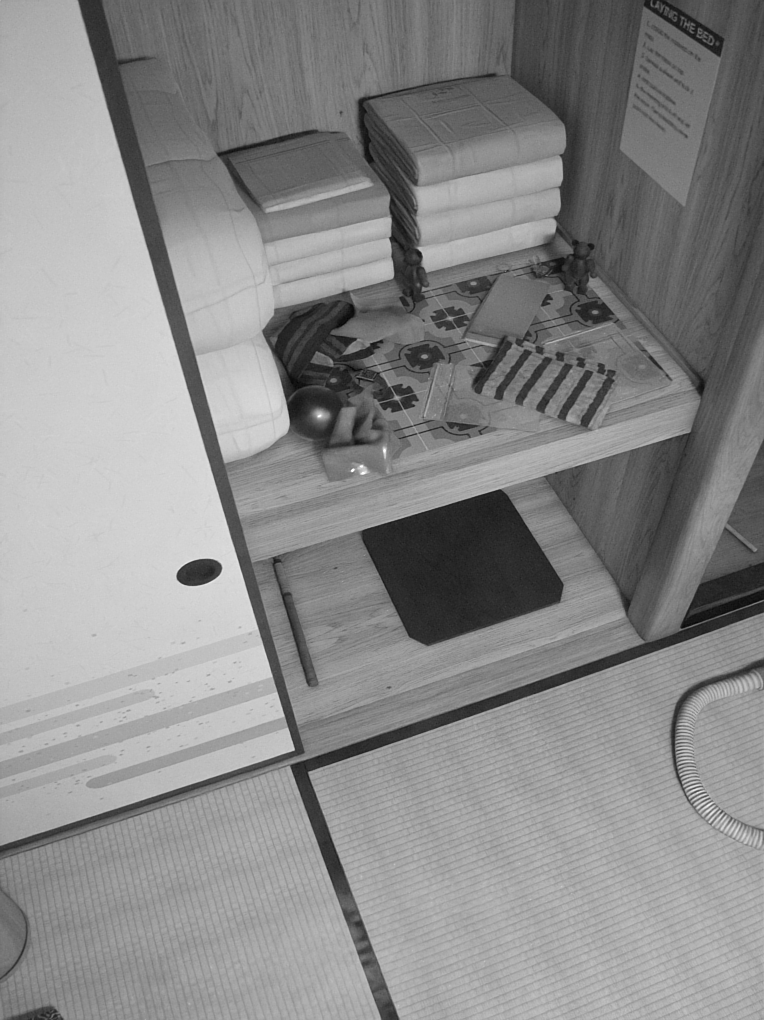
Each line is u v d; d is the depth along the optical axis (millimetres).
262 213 1679
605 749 2011
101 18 747
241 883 1853
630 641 2181
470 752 2020
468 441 1576
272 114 1827
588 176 1776
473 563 2325
